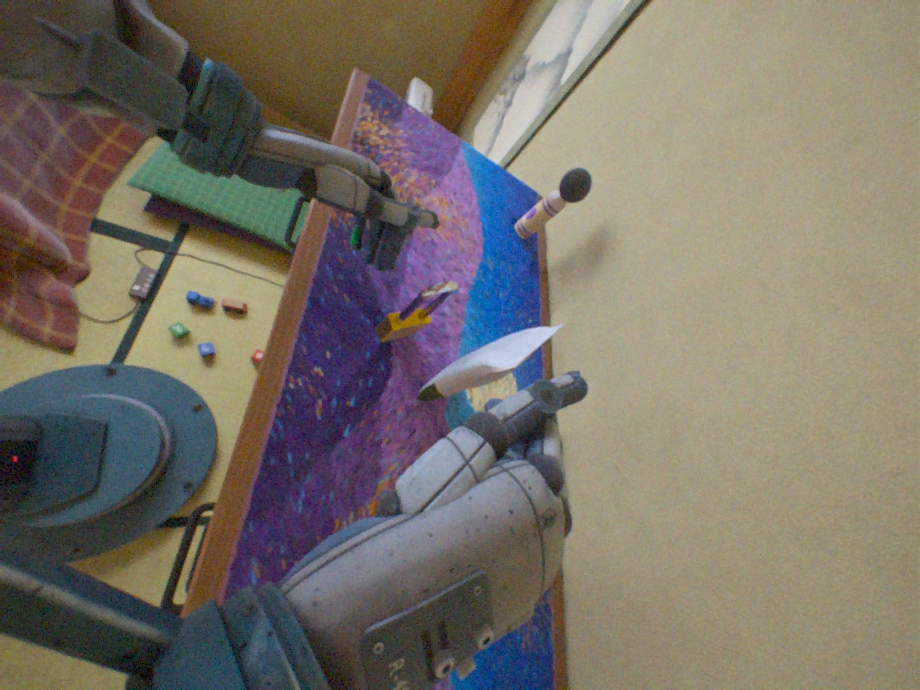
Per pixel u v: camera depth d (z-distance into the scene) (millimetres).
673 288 370
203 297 1057
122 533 805
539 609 369
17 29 116
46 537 738
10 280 829
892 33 260
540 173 685
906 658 190
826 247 264
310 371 300
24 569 52
